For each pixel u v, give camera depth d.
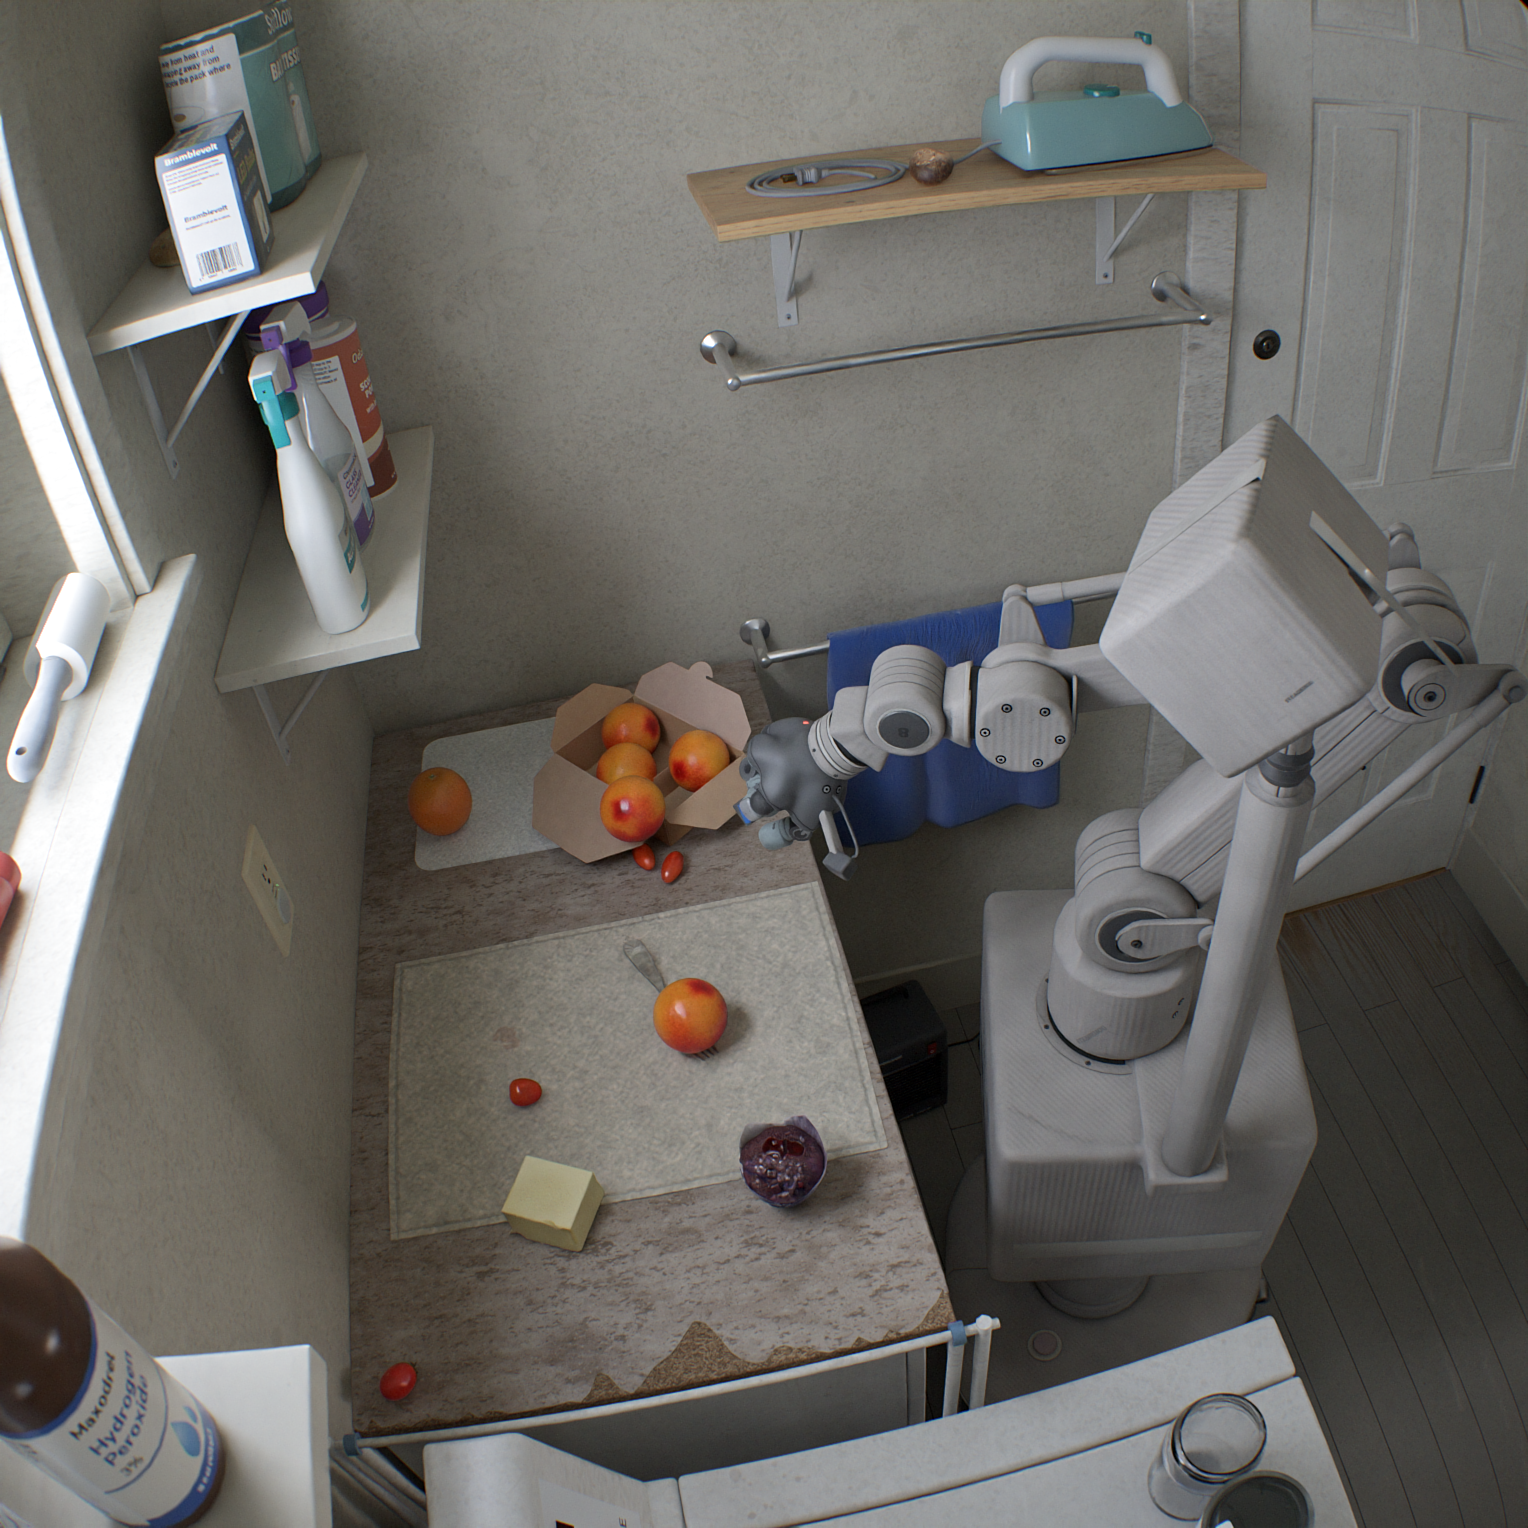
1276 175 1.462
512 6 1.191
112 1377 0.336
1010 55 1.320
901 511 1.697
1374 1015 2.246
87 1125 0.694
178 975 0.900
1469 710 2.185
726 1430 1.120
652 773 1.548
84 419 0.846
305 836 1.323
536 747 1.682
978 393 1.604
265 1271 0.919
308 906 1.282
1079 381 1.617
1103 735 2.033
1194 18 1.295
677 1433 1.105
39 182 0.762
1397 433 1.757
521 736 1.703
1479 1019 2.195
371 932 1.460
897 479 1.665
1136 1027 1.208
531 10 1.198
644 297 1.442
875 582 1.763
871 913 2.193
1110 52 1.194
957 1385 0.969
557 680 1.764
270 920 1.136
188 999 0.909
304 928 1.252
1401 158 1.464
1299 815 0.827
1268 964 0.937
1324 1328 1.797
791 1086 1.242
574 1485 0.832
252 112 1.013
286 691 1.352
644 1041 1.303
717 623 1.756
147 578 0.944
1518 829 2.218
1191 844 1.087
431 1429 1.008
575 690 1.781
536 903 1.471
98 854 0.716
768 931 1.400
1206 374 1.623
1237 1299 1.617
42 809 0.759
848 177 1.278
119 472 0.908
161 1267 0.739
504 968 1.396
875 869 2.126
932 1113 2.222
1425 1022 2.214
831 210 1.192
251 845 1.124
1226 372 1.626
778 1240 1.117
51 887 0.697
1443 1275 1.818
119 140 0.977
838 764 1.117
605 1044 1.304
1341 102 1.403
